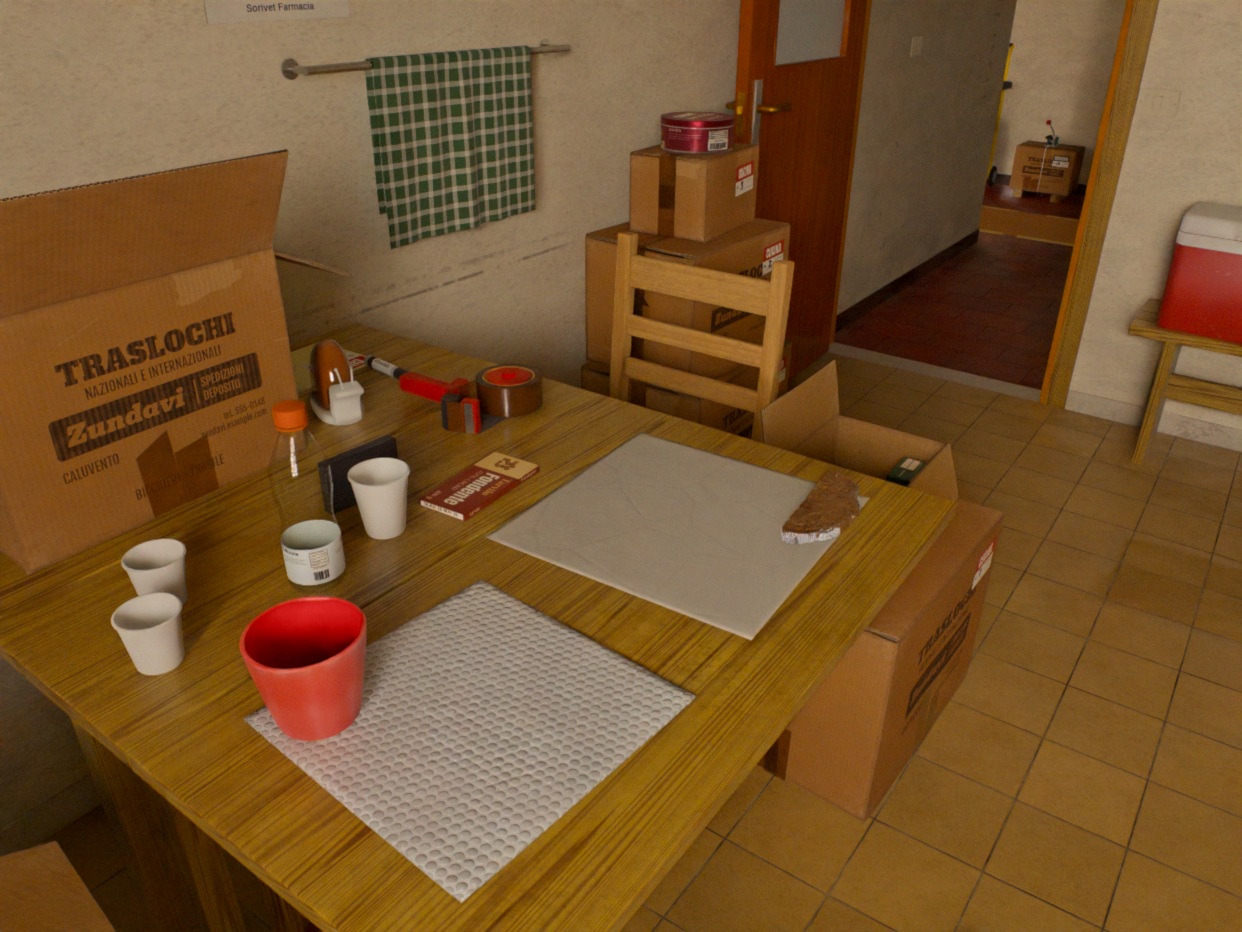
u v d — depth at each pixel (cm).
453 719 86.6
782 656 95.5
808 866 161.5
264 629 84.7
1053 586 236.6
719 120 230.3
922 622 158.1
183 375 116.4
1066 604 229.7
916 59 395.0
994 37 472.3
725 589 105.8
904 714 168.4
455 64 183.5
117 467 112.5
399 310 199.6
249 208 113.7
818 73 303.7
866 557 111.9
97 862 160.4
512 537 115.1
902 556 112.1
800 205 319.7
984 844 165.5
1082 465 295.7
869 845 165.5
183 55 146.7
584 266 247.9
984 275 484.8
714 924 151.4
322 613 87.4
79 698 88.7
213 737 84.4
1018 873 159.9
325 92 169.8
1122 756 184.3
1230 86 270.3
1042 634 219.2
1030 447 306.9
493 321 224.9
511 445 137.4
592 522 118.4
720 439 139.7
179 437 118.4
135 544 113.0
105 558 110.2
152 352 112.1
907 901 155.2
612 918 68.7
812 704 167.2
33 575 106.9
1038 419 326.5
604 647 96.1
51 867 71.4
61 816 165.5
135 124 143.8
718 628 99.6
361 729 85.3
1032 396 344.5
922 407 334.8
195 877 99.7
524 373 148.3
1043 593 233.9
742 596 104.7
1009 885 157.8
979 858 162.8
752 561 110.9
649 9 239.2
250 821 76.1
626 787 80.0
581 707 88.2
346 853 73.5
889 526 118.2
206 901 101.9
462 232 208.2
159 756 82.2
